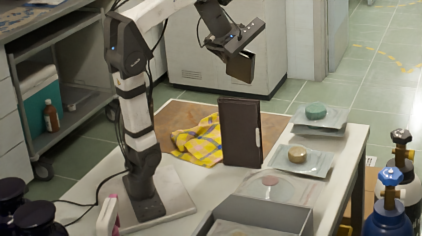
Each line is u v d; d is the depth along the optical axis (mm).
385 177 1305
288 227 1166
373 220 1349
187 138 1590
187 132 1601
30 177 2703
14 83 2632
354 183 1649
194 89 3901
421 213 1555
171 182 1396
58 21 3153
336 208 1316
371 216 1369
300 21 3932
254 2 3512
